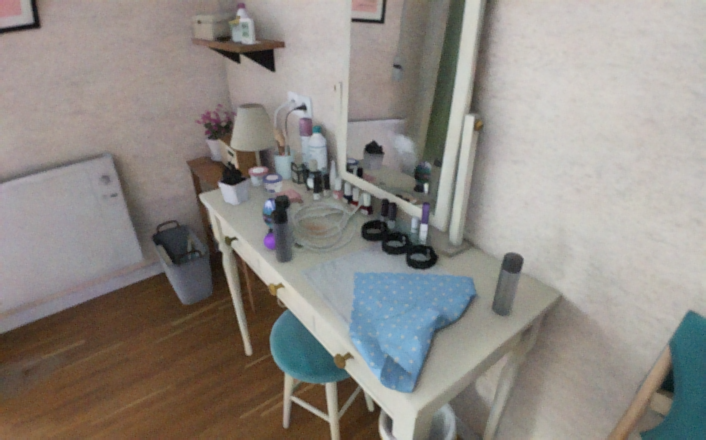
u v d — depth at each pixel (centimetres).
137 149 184.6
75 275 180.2
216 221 130.2
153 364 161.8
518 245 91.0
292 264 95.2
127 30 161.2
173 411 142.7
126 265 194.8
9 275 161.0
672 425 63.5
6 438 127.3
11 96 143.8
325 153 135.4
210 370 159.6
